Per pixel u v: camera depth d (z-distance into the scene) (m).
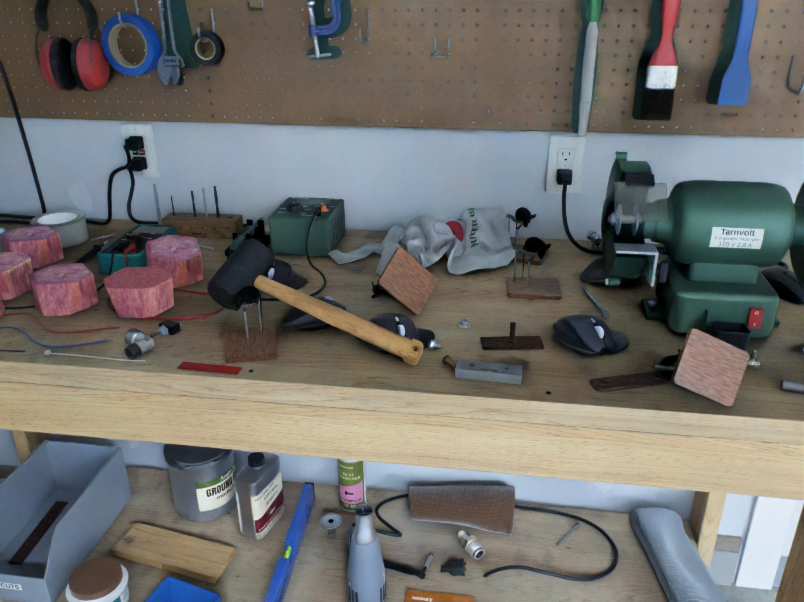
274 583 1.474
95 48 1.397
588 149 1.419
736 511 1.728
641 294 1.236
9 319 1.164
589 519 1.711
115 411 1.054
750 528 1.727
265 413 1.015
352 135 1.477
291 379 0.991
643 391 0.959
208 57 1.390
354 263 1.371
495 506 1.667
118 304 1.148
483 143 1.445
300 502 1.694
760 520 1.712
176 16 1.403
